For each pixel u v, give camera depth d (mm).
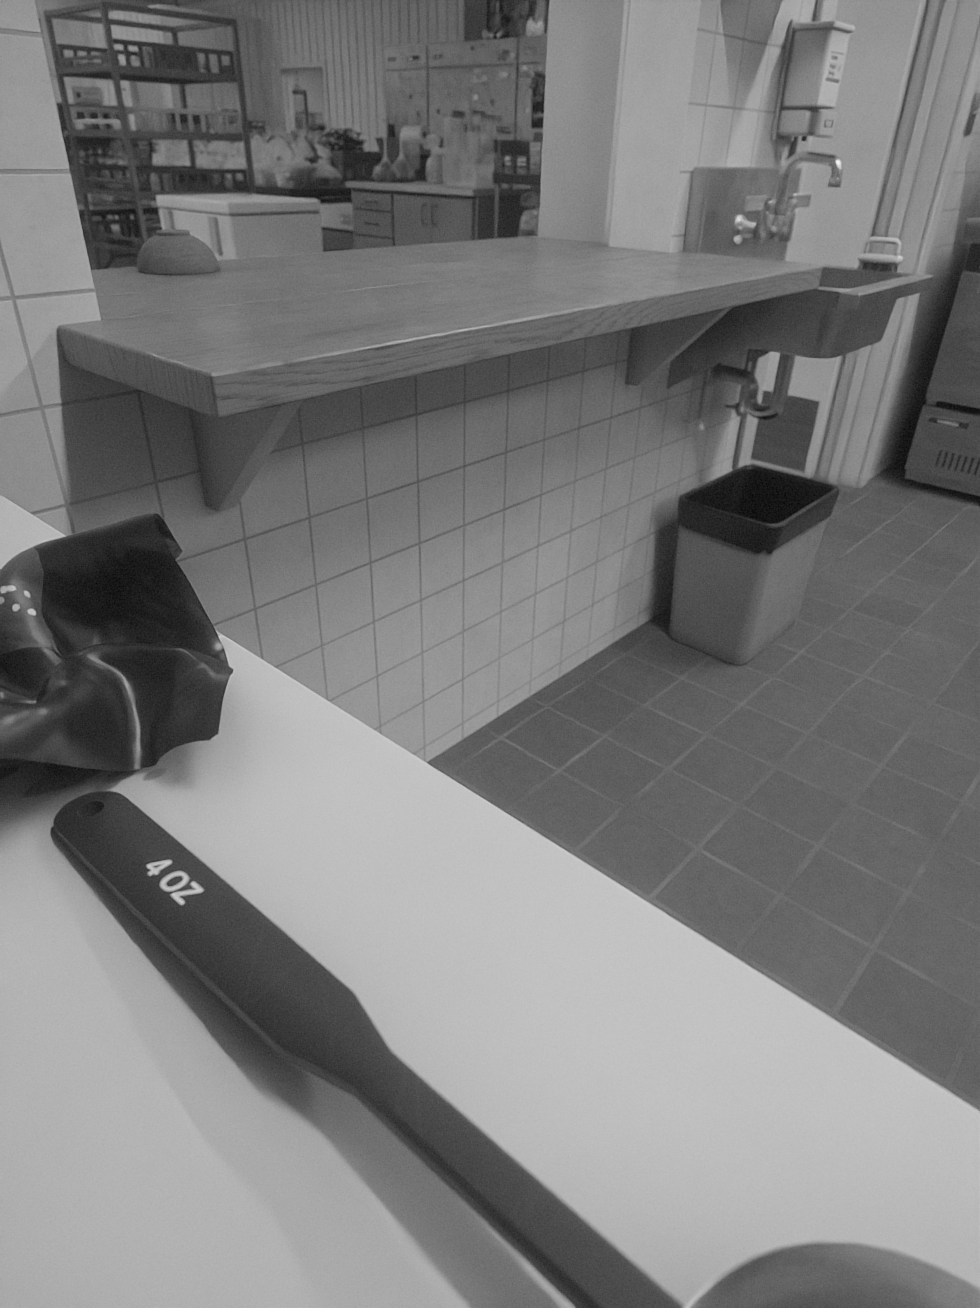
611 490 1828
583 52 1709
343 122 12253
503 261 1461
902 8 2461
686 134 1563
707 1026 226
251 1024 209
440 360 895
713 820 1548
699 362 1766
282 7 12214
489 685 1747
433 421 1340
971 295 2757
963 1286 146
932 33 2474
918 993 1237
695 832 1520
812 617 2242
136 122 3998
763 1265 155
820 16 1732
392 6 10927
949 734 1798
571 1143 199
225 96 12622
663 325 1607
